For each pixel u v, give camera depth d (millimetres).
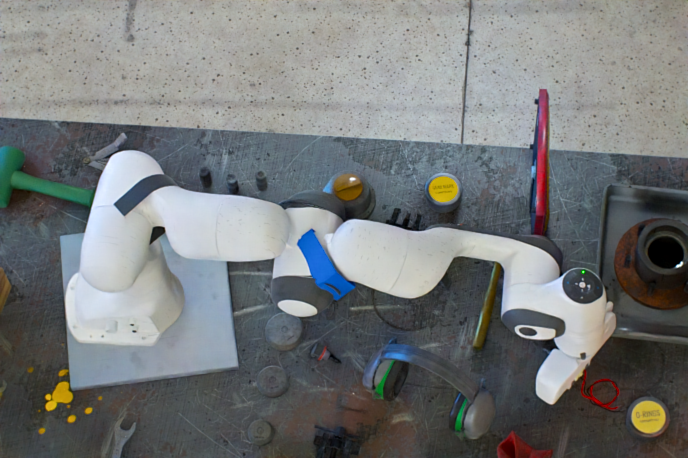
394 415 3371
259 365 3424
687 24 4710
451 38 4717
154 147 3632
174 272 3493
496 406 3371
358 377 3406
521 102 4628
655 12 4729
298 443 3355
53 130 3658
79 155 3631
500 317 3447
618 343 3414
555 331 3147
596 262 3448
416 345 3429
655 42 4690
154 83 4694
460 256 3504
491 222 3532
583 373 3391
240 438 3363
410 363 3414
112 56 4734
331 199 3146
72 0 4814
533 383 3387
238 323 3462
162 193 3114
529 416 3360
